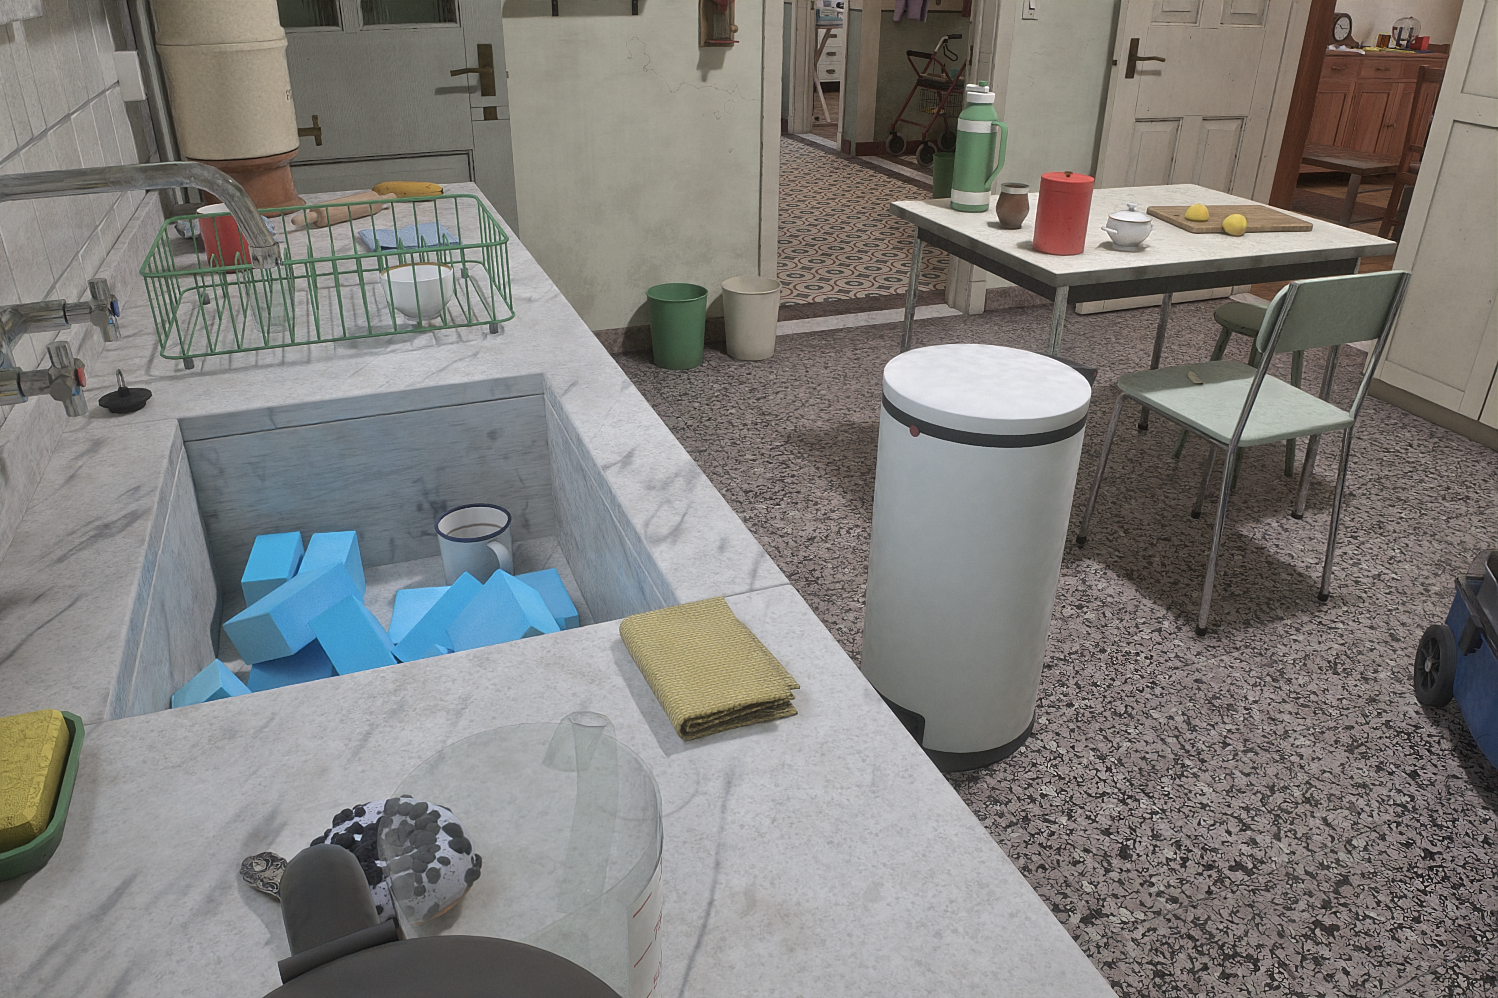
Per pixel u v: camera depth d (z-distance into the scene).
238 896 0.525
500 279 1.533
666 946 0.506
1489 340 3.090
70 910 0.512
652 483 0.950
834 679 0.697
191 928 0.506
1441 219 3.177
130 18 1.884
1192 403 2.279
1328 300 2.001
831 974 0.493
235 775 0.604
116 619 0.743
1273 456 3.107
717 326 3.886
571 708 0.666
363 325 1.339
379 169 2.996
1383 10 6.986
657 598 0.845
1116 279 2.123
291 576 1.080
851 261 5.006
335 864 0.286
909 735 0.649
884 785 0.608
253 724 0.645
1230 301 4.550
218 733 0.636
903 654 1.848
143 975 0.480
